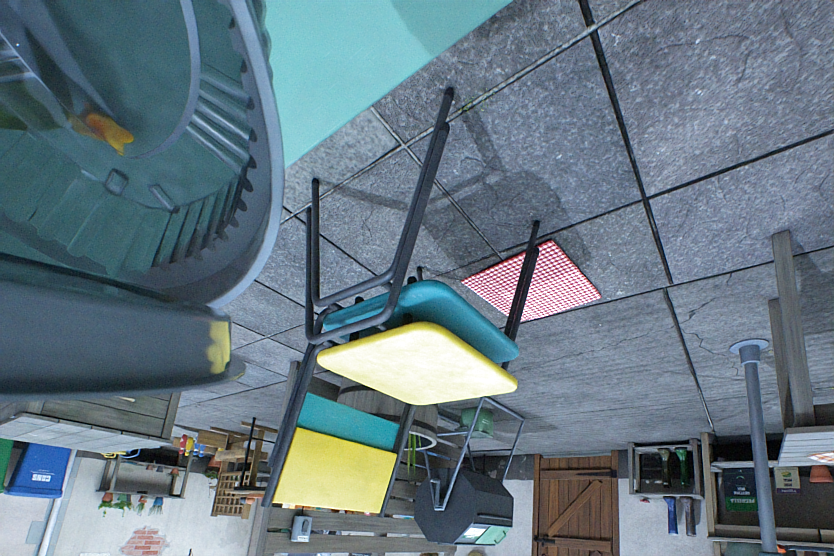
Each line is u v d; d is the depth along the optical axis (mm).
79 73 76
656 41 780
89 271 92
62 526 5655
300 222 1326
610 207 1177
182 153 89
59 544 5617
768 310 1622
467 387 1103
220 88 79
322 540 2515
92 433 2076
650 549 3924
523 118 942
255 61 51
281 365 2594
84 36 71
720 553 3548
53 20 70
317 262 1038
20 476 4977
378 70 178
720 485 3727
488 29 780
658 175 1063
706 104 884
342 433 1138
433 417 2381
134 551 6290
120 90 78
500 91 888
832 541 2821
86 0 67
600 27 767
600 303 1673
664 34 768
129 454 6334
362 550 2766
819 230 1205
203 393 3337
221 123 85
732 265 1380
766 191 1087
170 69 75
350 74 181
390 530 2994
